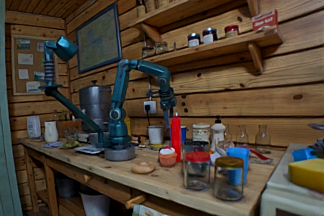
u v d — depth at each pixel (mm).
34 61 2029
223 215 401
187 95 1128
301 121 684
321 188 320
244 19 804
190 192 494
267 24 675
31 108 2030
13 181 1368
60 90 2221
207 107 1028
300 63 671
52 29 2147
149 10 1122
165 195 543
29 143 1594
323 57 628
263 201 339
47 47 595
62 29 2228
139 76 1424
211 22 937
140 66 850
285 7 688
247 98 844
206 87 1020
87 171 974
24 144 1737
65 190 1778
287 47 695
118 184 787
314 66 645
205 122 1047
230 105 918
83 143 1404
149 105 1324
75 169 1075
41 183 2091
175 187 540
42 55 2080
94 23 1775
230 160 430
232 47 768
